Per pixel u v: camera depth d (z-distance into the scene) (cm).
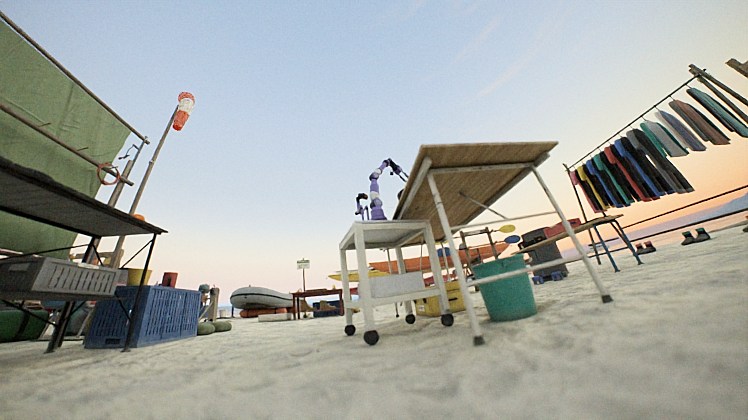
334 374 56.1
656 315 43.9
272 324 271.3
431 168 100.7
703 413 16.0
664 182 210.1
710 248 117.8
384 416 31.4
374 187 157.9
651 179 210.8
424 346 74.7
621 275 121.0
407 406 33.6
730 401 16.0
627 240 154.7
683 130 186.7
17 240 93.1
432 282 782.1
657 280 78.5
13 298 71.2
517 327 71.8
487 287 94.8
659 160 203.9
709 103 157.6
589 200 289.0
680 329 33.6
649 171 216.4
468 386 36.9
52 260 75.9
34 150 103.8
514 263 91.6
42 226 105.6
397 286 114.2
